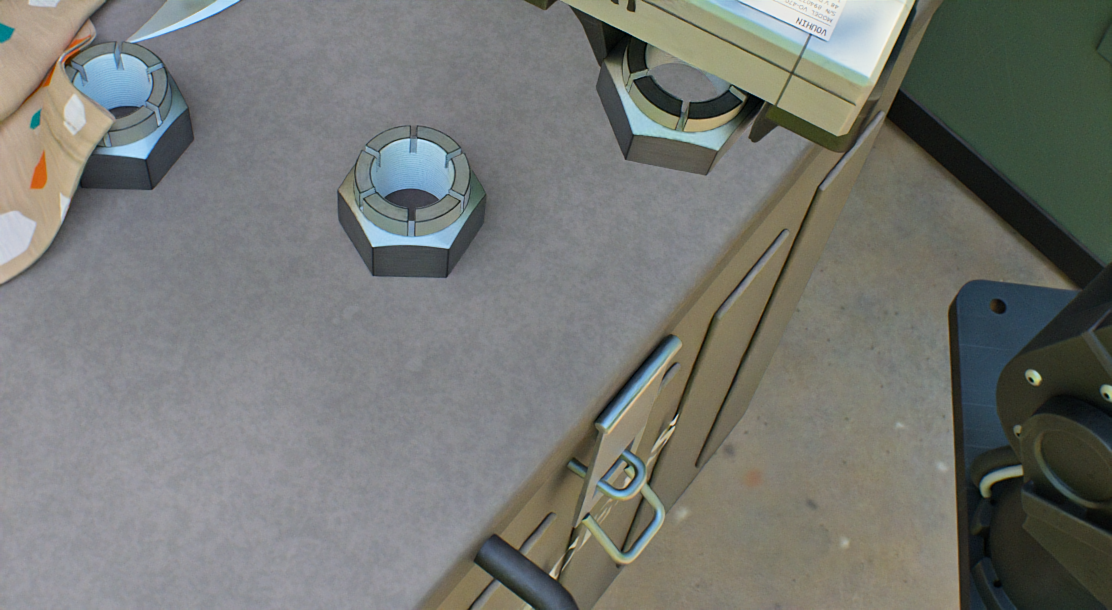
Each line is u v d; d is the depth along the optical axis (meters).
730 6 0.283
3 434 0.477
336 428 0.488
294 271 0.518
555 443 0.494
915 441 1.085
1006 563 0.449
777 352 1.116
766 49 0.286
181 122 0.528
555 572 0.742
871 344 1.126
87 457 0.476
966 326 0.515
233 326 0.505
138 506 0.468
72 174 0.498
